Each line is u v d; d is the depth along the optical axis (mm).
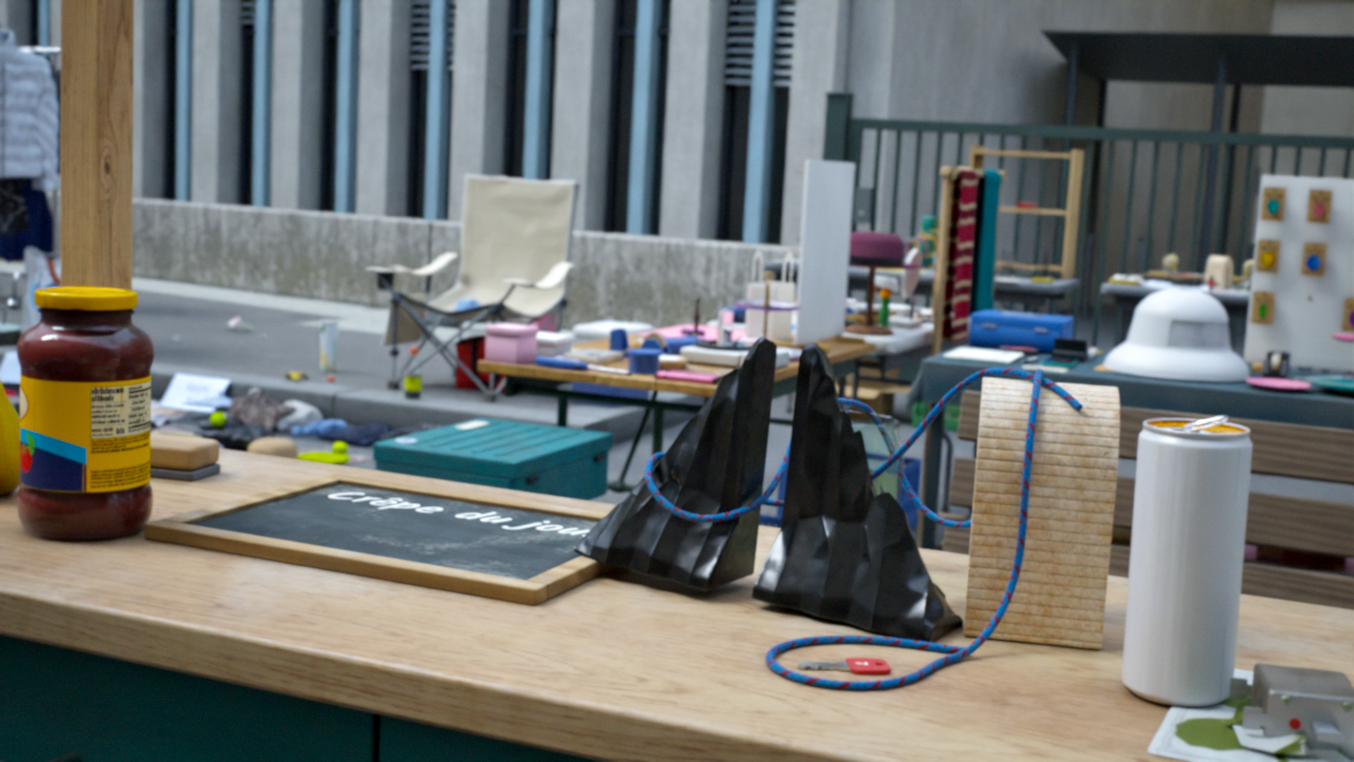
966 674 890
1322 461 2518
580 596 1008
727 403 1027
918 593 957
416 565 1019
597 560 1053
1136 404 3837
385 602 972
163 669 942
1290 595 2512
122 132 1412
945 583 1088
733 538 1025
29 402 1068
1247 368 3955
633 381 3563
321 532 1110
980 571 955
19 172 7965
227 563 1042
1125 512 2619
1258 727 789
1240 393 3744
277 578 1012
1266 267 4151
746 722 794
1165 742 794
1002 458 945
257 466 1360
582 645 906
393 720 881
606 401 3685
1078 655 937
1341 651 974
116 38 1394
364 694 864
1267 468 2546
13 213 8180
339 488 1256
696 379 3527
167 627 913
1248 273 7570
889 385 8079
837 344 4487
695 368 3742
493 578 997
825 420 1000
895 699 841
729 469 1024
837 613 972
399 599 980
